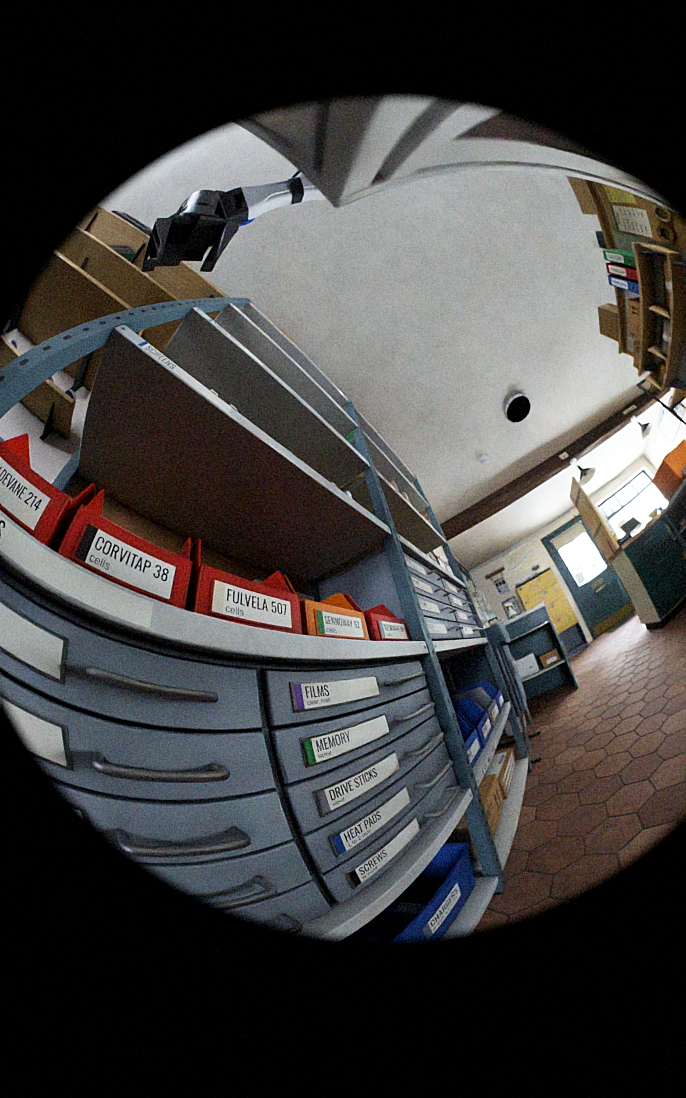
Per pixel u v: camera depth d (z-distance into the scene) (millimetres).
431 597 721
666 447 2268
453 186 395
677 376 531
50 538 59
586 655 2129
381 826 124
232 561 557
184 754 74
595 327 1180
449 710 378
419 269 904
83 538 90
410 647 408
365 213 567
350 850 79
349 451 763
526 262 818
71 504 89
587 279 812
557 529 3880
